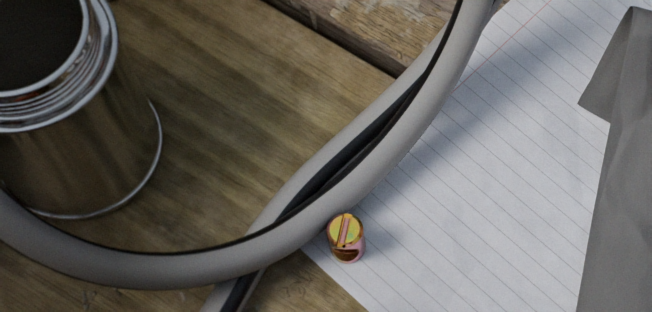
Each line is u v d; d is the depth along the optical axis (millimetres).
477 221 426
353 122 426
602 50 458
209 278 383
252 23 453
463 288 416
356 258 414
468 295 415
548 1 466
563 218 429
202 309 396
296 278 413
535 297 416
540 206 430
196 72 443
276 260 398
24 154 368
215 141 432
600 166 438
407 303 412
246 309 408
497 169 435
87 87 359
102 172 395
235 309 398
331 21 456
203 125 434
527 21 461
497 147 439
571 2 466
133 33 448
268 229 398
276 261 400
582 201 432
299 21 472
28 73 422
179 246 415
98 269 362
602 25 463
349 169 413
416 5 461
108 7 370
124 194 416
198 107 437
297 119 438
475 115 443
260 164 430
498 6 422
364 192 413
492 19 461
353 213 424
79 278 362
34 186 391
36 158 371
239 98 440
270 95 441
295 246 401
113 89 371
